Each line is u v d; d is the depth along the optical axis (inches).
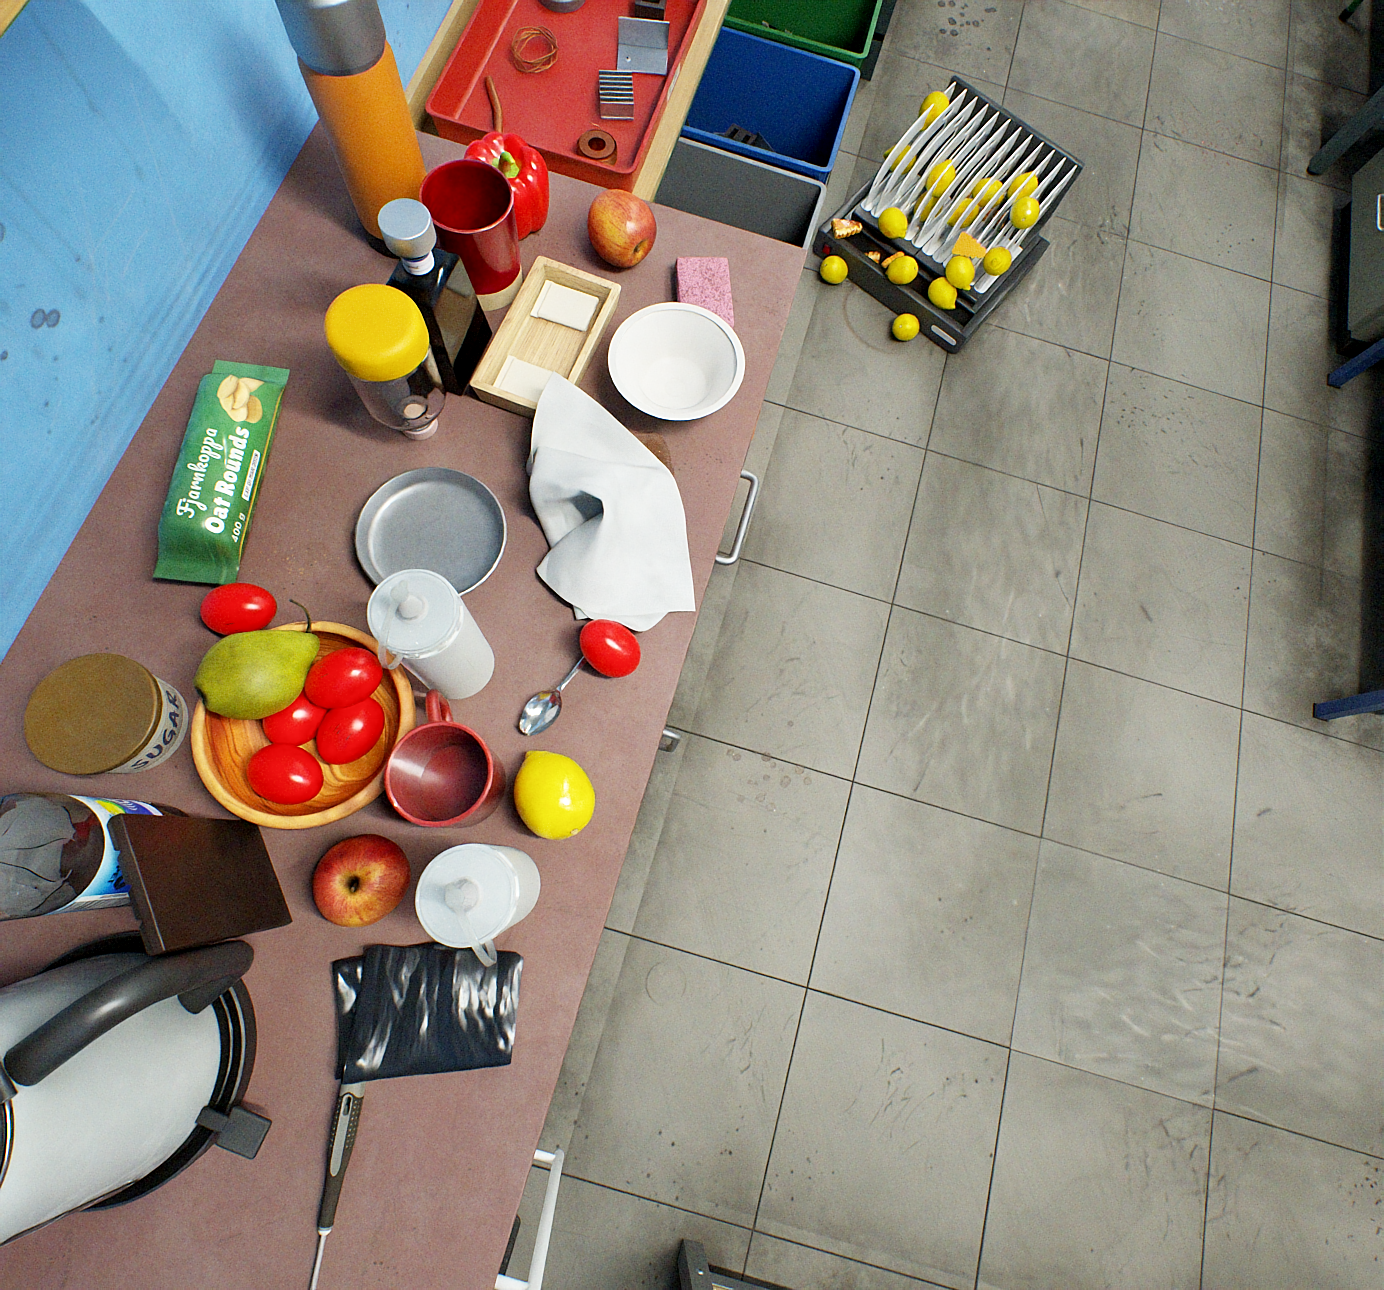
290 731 24.36
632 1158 54.22
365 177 28.14
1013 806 63.78
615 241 30.70
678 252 33.30
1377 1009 61.69
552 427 29.32
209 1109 21.67
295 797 23.73
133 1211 22.12
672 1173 54.18
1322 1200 57.36
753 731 63.60
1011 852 62.67
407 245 24.16
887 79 85.69
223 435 26.35
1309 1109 59.10
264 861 24.58
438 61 40.87
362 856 22.98
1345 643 70.83
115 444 28.15
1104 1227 55.59
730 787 62.15
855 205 79.23
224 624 25.64
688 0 45.52
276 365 30.09
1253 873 63.95
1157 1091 58.54
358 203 29.63
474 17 40.99
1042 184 69.35
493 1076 23.88
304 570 27.88
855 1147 55.66
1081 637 68.63
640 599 28.42
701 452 30.66
